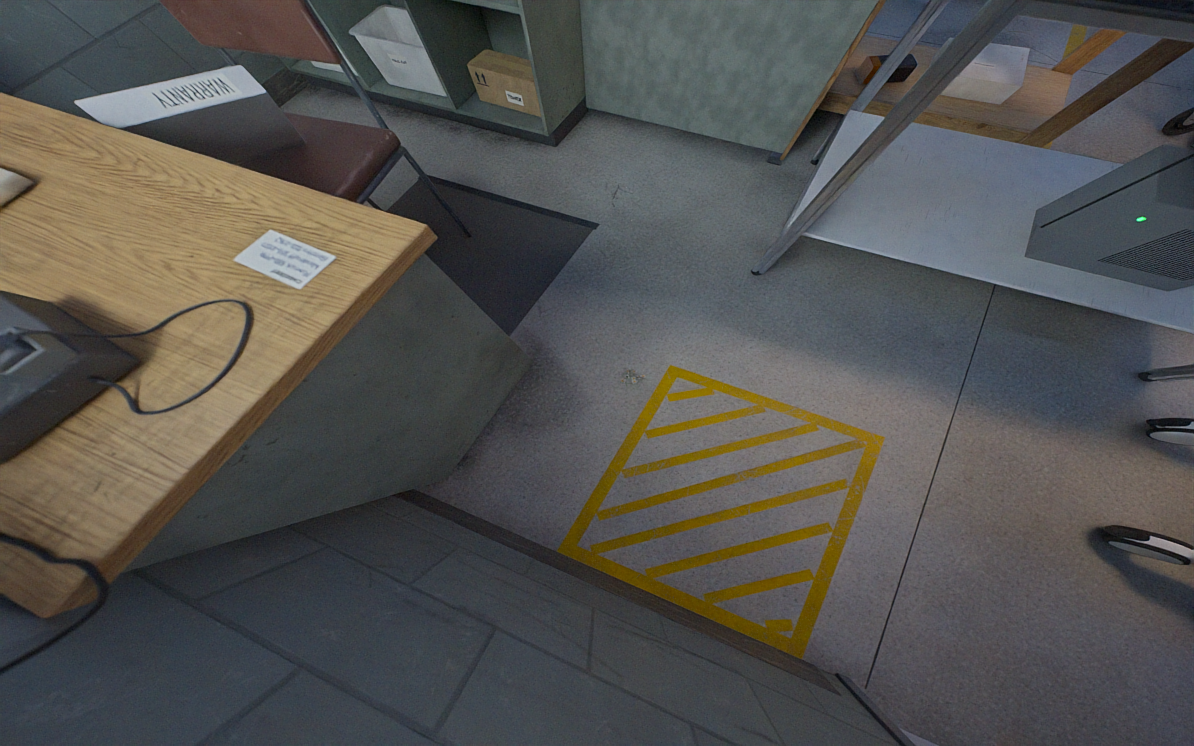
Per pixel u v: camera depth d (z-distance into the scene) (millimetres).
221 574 457
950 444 1009
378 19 1332
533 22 1008
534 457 1031
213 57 1340
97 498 315
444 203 1090
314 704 343
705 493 984
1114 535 920
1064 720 799
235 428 339
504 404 1088
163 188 440
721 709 562
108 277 396
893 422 1035
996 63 1213
